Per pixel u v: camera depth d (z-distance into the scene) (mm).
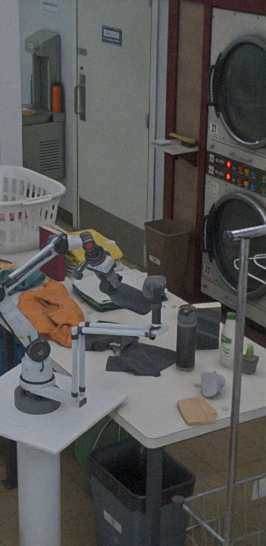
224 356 3732
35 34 7790
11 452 4542
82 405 3282
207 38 5948
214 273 6310
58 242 3207
